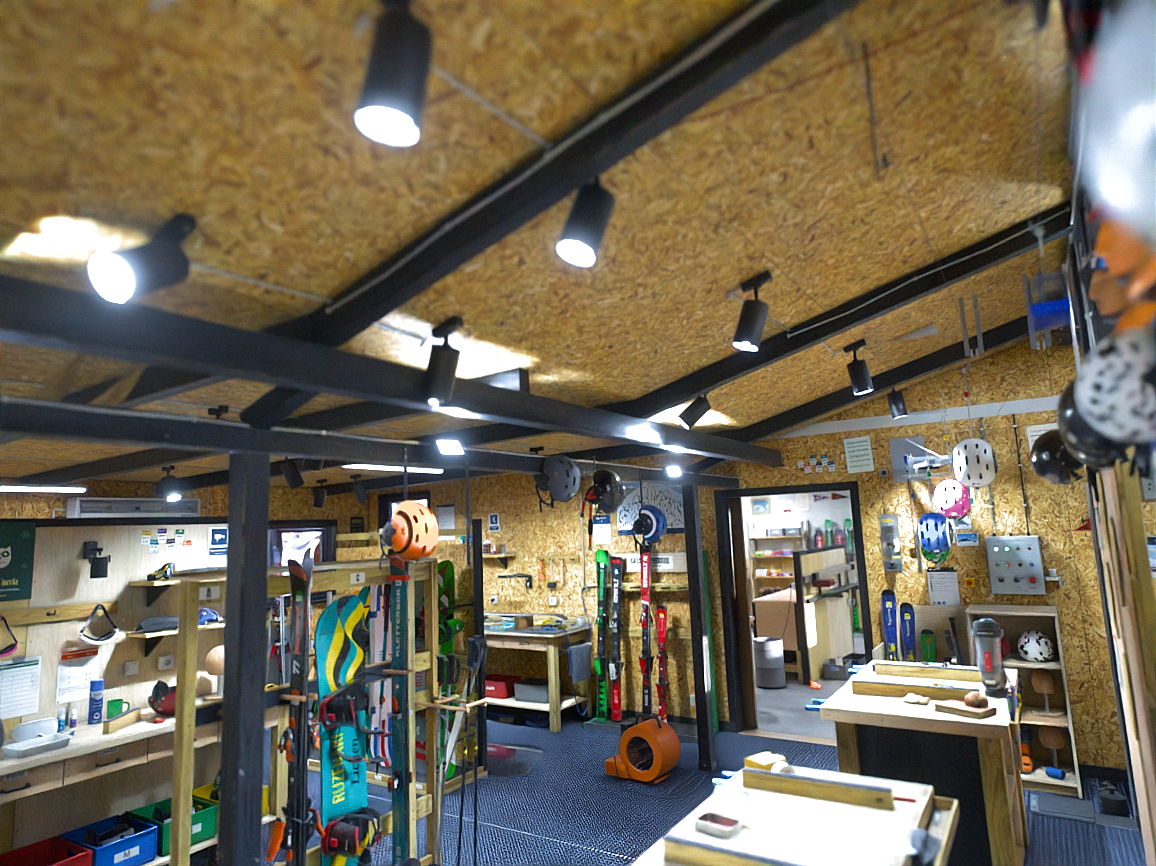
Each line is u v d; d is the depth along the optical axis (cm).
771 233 269.7
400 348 286.7
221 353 202.9
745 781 277.1
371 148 173.2
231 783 236.5
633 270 268.4
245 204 180.2
